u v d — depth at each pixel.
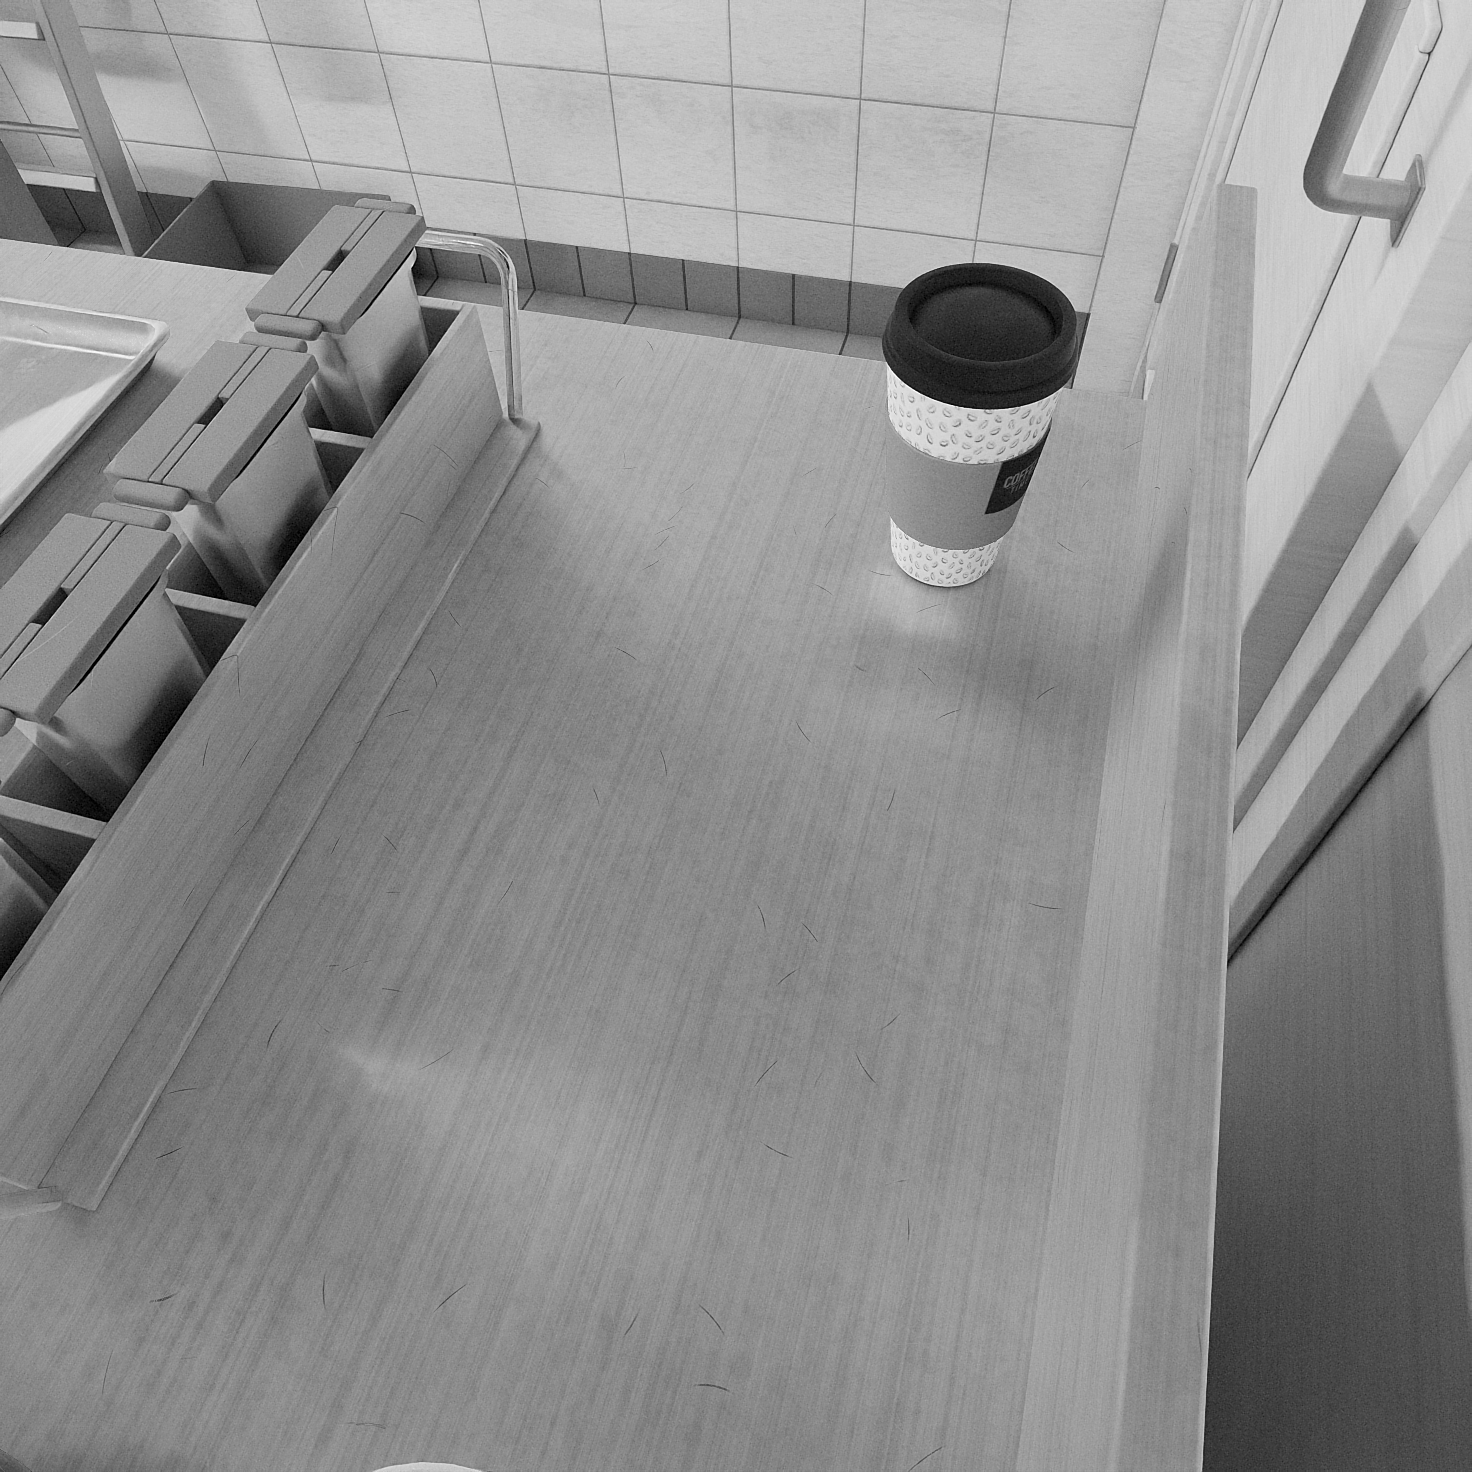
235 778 0.372
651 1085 0.336
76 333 0.553
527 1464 0.282
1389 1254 0.440
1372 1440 0.421
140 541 0.327
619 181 1.894
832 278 1.931
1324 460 0.601
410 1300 0.305
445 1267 0.309
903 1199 0.315
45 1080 0.315
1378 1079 0.484
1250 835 0.763
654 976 0.356
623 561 0.459
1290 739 0.714
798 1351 0.294
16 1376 0.297
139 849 0.334
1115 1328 0.210
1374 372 0.552
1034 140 1.657
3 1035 0.297
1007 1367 0.291
